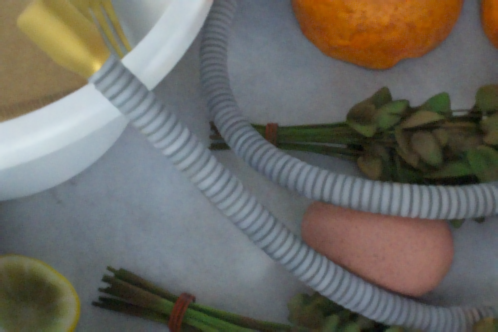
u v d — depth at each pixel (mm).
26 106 470
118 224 501
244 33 567
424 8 530
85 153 481
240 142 460
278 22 572
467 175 485
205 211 506
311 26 550
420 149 486
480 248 498
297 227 502
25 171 454
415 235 436
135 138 528
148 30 529
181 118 536
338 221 449
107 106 388
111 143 513
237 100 543
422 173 489
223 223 502
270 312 477
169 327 459
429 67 558
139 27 547
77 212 504
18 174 455
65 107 384
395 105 502
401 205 427
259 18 573
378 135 498
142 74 395
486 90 509
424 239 437
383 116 500
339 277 422
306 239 467
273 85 549
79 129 387
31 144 378
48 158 449
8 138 376
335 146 528
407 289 443
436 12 534
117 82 372
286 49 562
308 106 542
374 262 437
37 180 478
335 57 553
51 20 357
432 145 483
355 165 522
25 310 462
